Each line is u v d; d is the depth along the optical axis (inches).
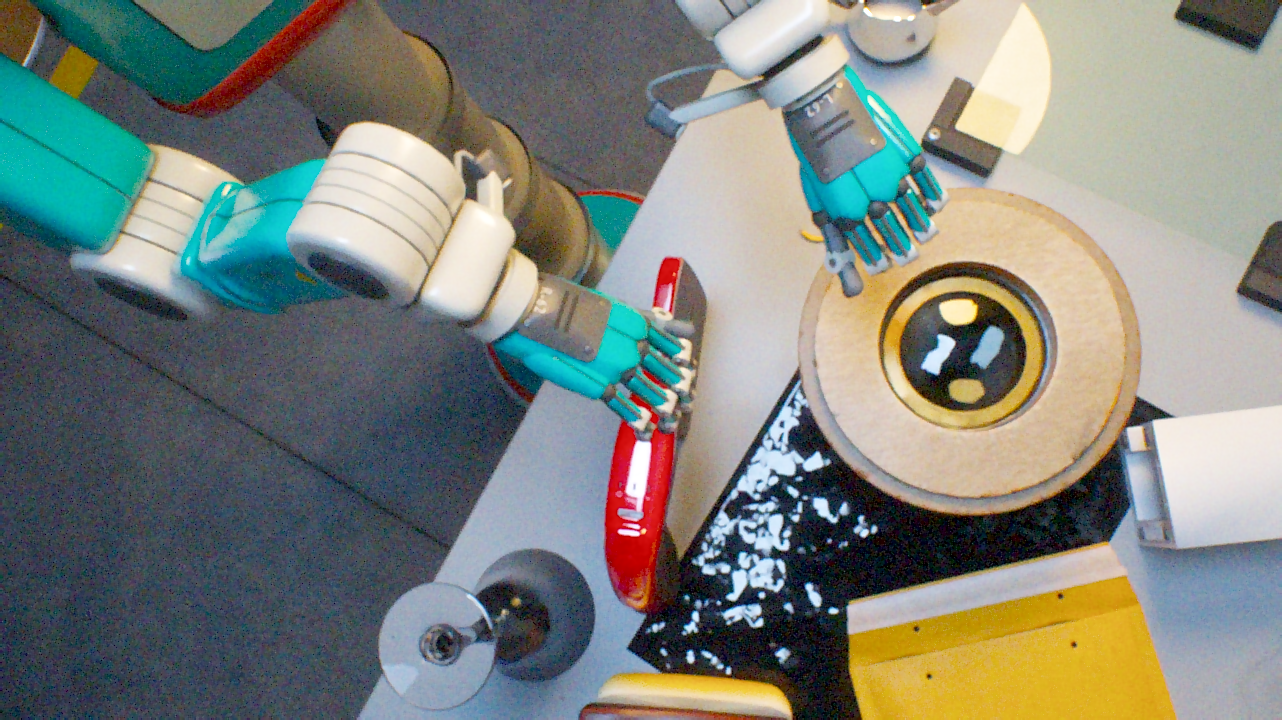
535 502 30.78
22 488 73.30
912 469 24.47
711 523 29.83
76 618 71.18
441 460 68.48
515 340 18.55
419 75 30.82
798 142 19.13
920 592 27.93
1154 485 27.63
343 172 16.42
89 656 70.62
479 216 17.72
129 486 71.95
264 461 70.55
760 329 30.41
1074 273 24.50
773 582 29.30
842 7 30.56
